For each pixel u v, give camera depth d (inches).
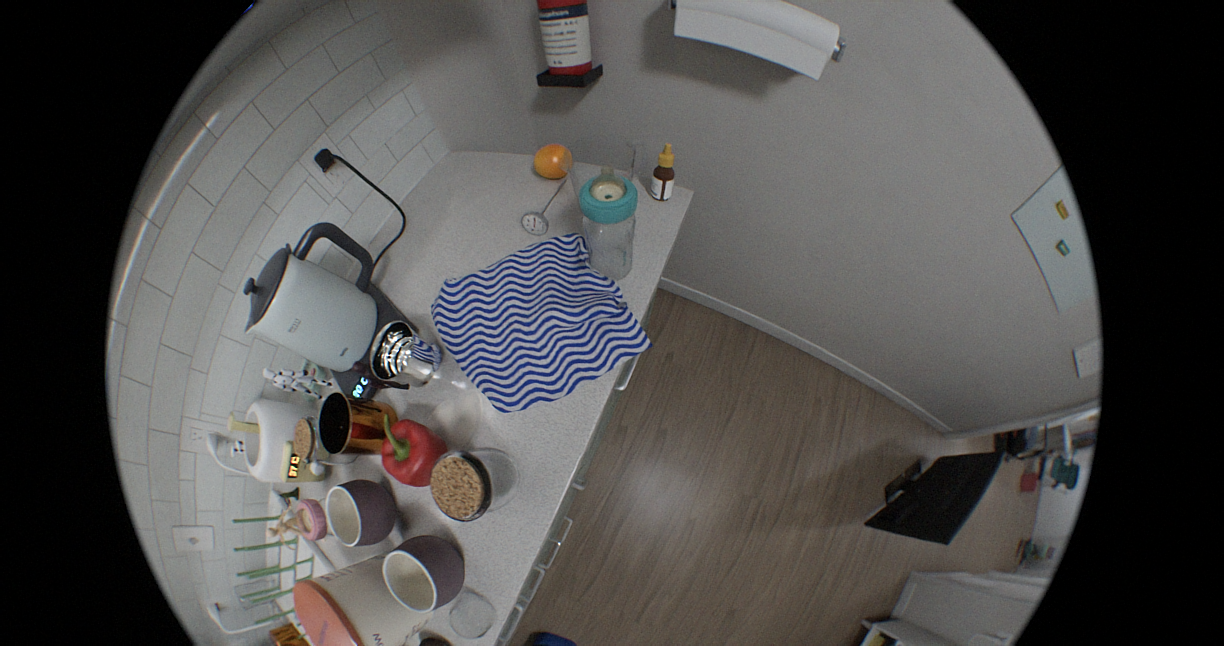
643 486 44.36
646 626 36.58
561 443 12.48
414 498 11.84
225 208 4.50
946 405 32.92
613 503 43.78
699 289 49.41
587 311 12.74
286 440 9.09
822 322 39.49
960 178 8.01
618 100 21.87
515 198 16.94
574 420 12.75
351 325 11.75
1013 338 11.18
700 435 46.24
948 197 10.51
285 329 8.06
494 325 13.77
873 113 10.45
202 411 5.41
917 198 13.56
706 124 21.00
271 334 7.61
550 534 25.28
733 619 35.59
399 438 10.54
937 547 30.86
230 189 4.28
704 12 8.47
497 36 14.88
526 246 15.63
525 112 25.85
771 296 41.15
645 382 49.28
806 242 28.11
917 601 23.20
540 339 13.02
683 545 41.01
